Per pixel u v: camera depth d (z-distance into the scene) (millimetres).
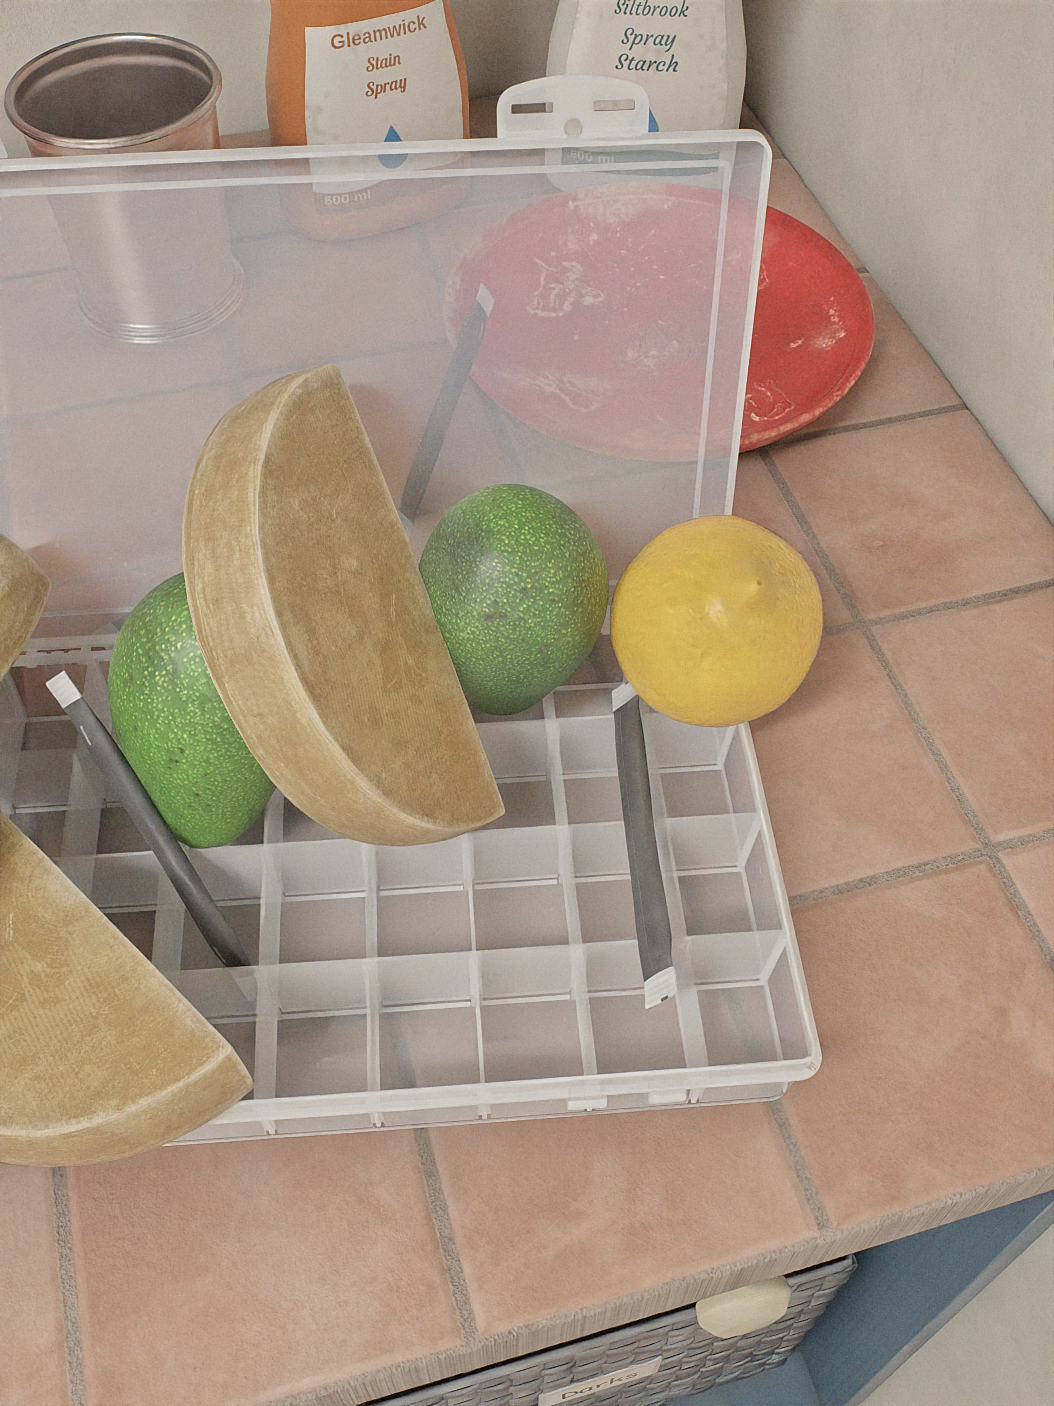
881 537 528
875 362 592
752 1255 366
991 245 541
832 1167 380
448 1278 362
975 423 568
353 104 588
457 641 386
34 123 552
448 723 383
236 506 336
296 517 345
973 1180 378
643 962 378
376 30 570
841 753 466
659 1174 379
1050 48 478
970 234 554
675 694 395
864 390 580
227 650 336
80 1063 333
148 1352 350
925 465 553
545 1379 852
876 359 593
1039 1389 725
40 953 351
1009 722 474
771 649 383
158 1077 331
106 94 574
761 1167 380
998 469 551
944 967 417
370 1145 383
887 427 566
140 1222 370
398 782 358
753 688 390
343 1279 361
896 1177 378
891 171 603
